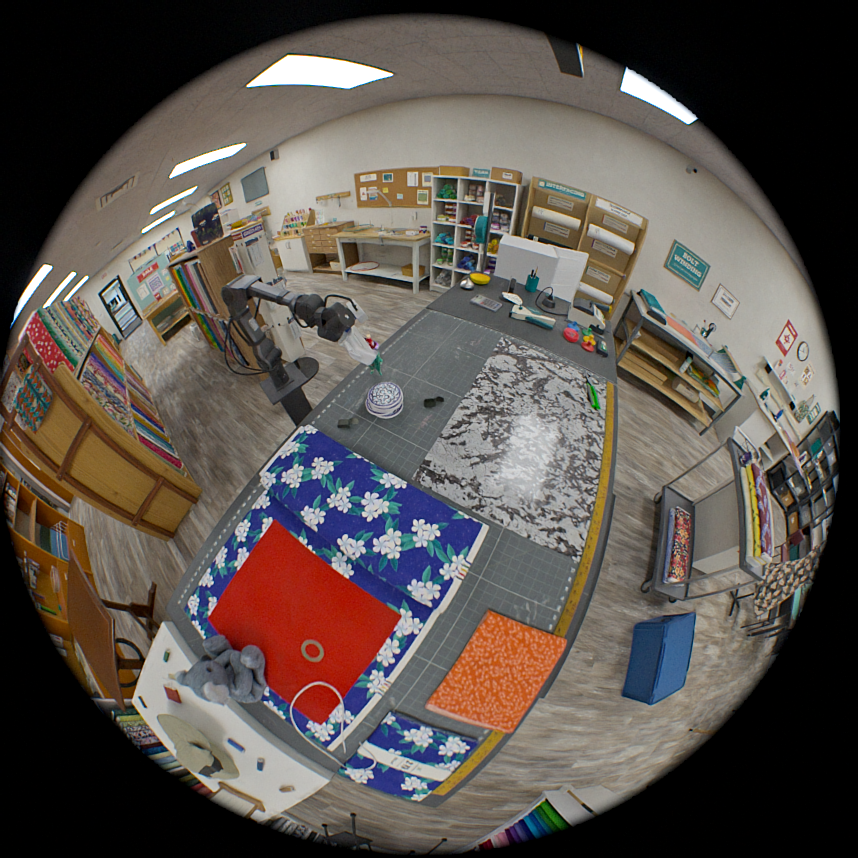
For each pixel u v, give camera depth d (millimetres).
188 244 1113
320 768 176
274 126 1094
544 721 674
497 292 1242
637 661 723
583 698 718
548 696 786
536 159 1337
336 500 548
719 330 1297
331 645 402
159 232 3260
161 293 2682
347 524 518
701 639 625
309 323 572
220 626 382
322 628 423
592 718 592
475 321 1047
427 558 479
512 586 480
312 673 356
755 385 1133
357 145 1830
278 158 2122
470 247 2477
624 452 1697
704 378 1496
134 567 1021
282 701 297
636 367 2007
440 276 2942
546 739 575
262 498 594
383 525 517
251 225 999
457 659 392
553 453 670
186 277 1379
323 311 563
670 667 485
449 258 2801
